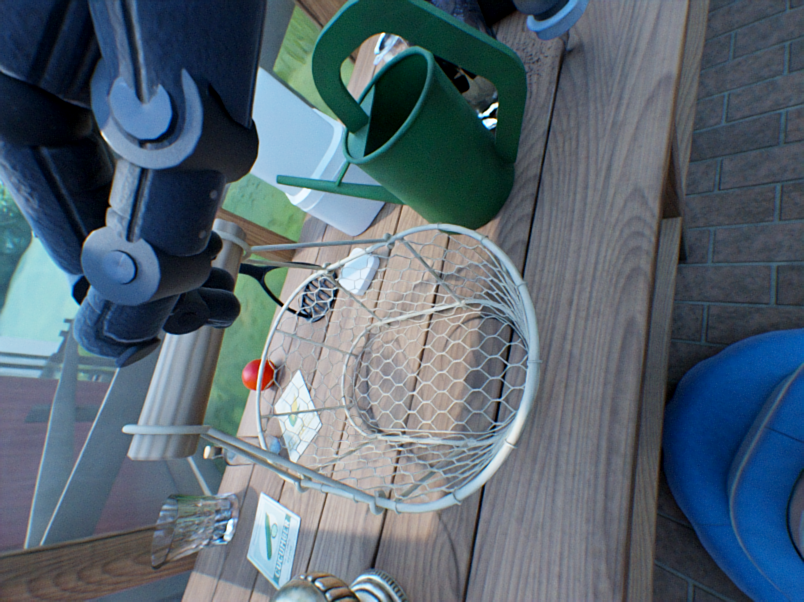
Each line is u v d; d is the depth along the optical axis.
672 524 0.743
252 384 0.539
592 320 0.258
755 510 0.391
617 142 0.286
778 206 0.784
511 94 0.261
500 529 0.258
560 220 0.300
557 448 0.248
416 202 0.329
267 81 0.360
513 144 0.309
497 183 0.329
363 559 0.337
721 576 0.680
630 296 0.245
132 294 0.073
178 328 0.115
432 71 0.248
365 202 0.482
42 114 0.063
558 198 0.308
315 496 0.414
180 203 0.071
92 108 0.063
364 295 0.468
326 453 0.423
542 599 0.228
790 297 0.727
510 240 0.331
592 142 0.302
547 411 0.260
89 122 0.072
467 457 0.294
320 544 0.384
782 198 0.782
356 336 0.423
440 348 0.350
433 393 0.339
